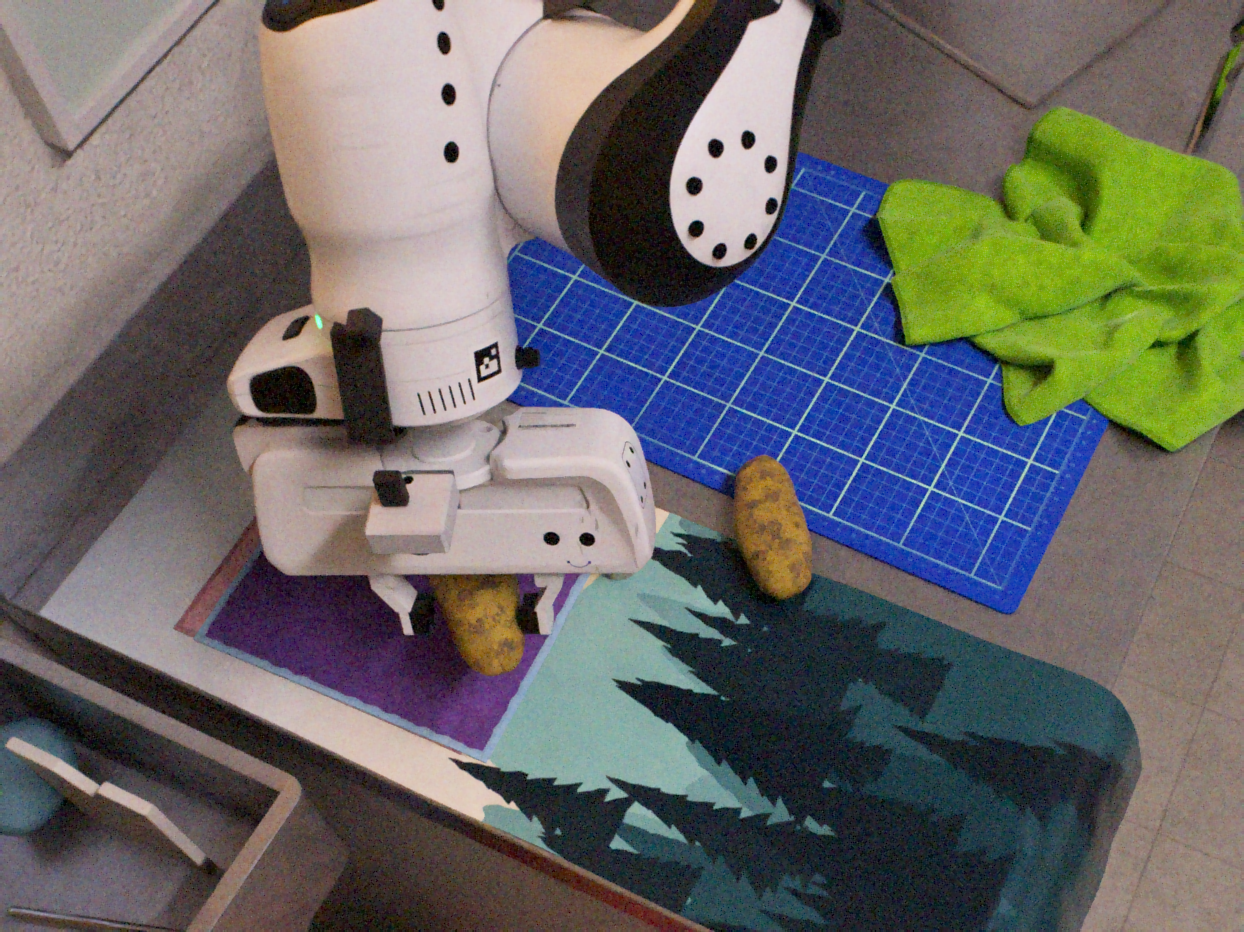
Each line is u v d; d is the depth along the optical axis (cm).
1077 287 91.3
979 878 76.8
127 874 87.6
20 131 76.0
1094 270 90.9
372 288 56.9
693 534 87.4
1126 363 90.6
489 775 80.1
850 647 83.7
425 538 59.7
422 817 85.7
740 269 56.3
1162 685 182.9
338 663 82.9
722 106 52.0
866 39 107.3
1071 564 86.4
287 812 77.2
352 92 51.7
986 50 105.4
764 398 91.9
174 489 89.0
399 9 51.0
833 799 79.3
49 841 88.6
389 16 50.9
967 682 82.6
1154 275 94.4
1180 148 102.0
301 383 60.7
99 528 87.9
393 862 102.5
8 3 69.7
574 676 82.9
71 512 87.3
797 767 80.2
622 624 84.1
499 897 95.7
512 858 81.8
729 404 91.7
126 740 85.8
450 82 53.5
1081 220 98.2
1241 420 201.8
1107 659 83.4
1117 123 103.1
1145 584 85.7
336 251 56.3
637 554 67.5
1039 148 99.3
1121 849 172.8
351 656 83.1
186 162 88.8
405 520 59.8
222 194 89.6
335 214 54.7
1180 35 107.2
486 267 58.9
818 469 89.3
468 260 57.8
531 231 60.5
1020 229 95.2
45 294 82.4
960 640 83.9
